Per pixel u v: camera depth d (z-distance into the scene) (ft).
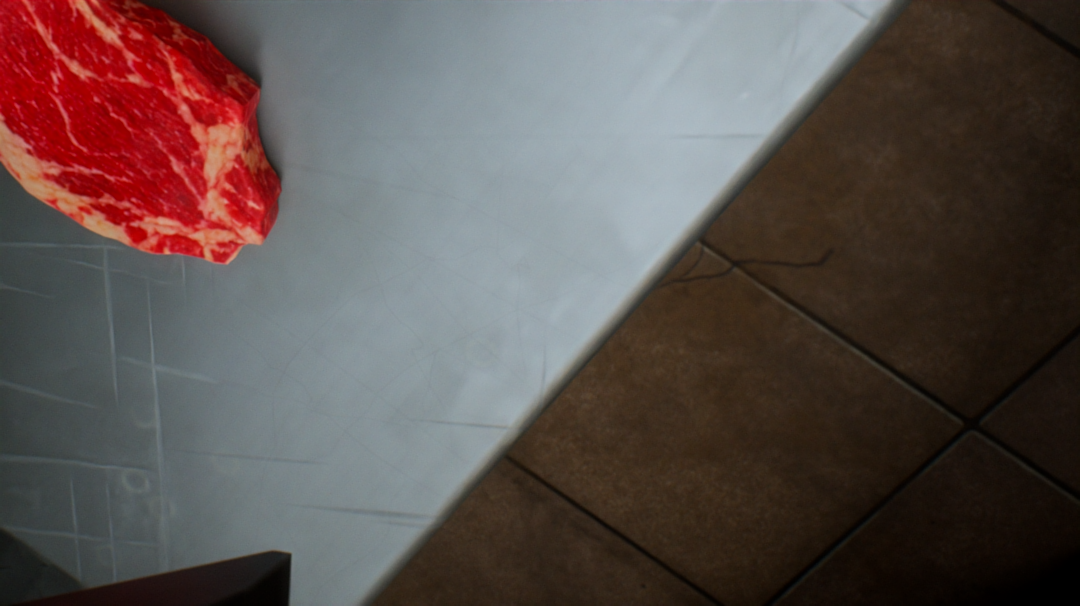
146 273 0.680
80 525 0.754
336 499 0.695
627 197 0.589
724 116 0.564
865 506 3.368
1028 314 3.078
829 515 3.406
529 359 0.632
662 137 0.575
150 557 0.747
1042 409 3.145
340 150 0.623
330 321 0.658
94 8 0.597
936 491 3.298
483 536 3.741
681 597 3.621
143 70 0.599
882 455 3.306
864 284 3.167
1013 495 3.243
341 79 0.610
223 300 0.672
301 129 0.625
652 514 3.557
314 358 0.668
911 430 3.260
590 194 0.594
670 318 3.335
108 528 0.749
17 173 0.641
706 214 0.584
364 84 0.607
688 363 3.372
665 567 3.610
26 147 0.633
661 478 3.511
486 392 0.646
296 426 0.686
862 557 3.421
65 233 0.686
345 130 0.618
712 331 3.315
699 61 0.559
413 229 0.626
